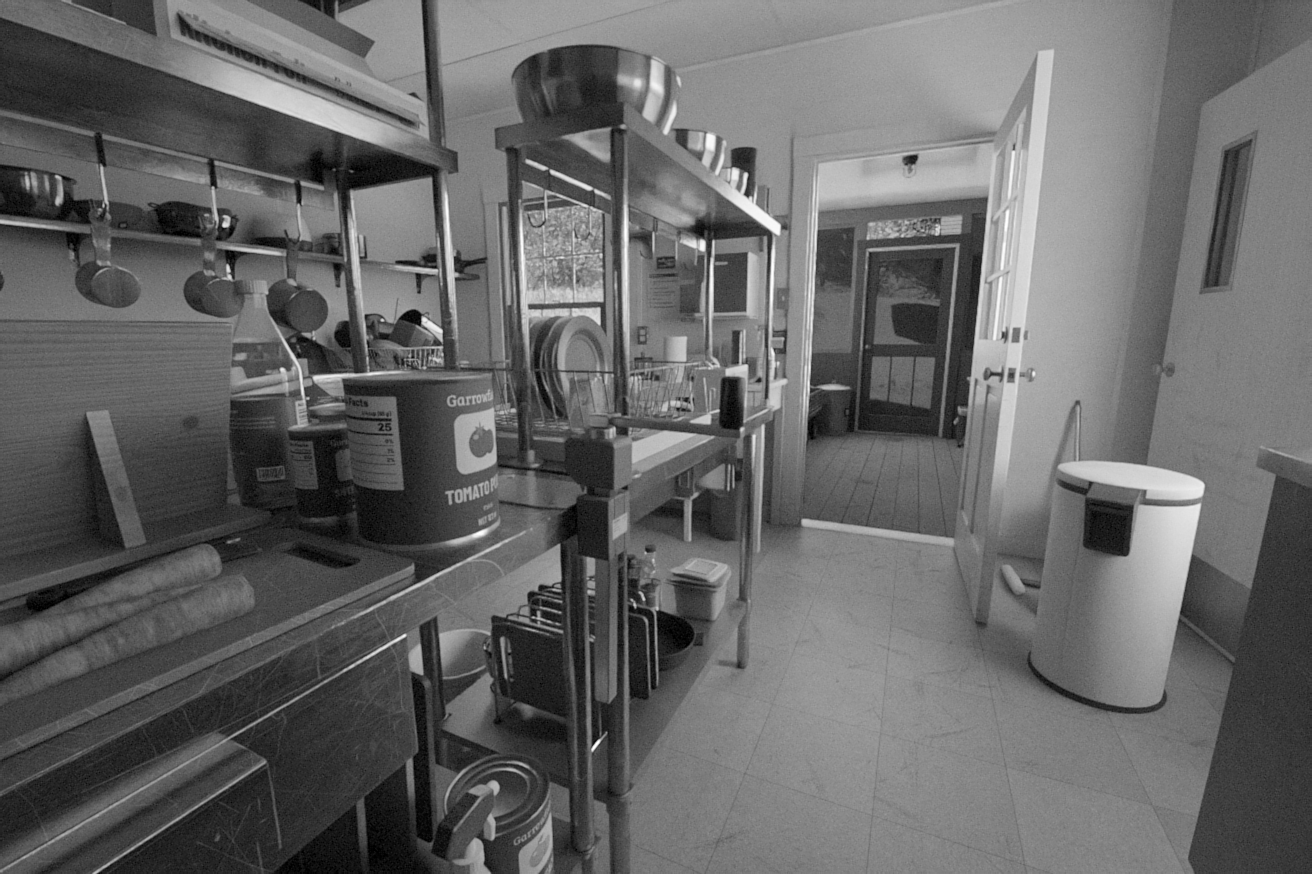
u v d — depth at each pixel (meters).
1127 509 1.477
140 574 0.437
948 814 1.280
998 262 2.340
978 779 1.381
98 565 0.520
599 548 0.727
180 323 0.580
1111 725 1.564
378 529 0.579
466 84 3.302
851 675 1.818
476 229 3.912
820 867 1.154
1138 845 1.188
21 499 0.514
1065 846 1.191
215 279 0.782
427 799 0.909
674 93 0.944
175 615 0.382
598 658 0.781
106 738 0.304
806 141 2.883
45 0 0.438
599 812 1.295
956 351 5.801
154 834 0.302
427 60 0.808
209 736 0.352
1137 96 2.308
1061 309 2.552
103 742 0.302
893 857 1.174
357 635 0.447
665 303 3.391
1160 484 1.513
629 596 1.789
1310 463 0.783
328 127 0.664
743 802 1.322
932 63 2.603
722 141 1.170
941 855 1.177
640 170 1.085
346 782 0.452
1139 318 2.434
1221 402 1.971
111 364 0.539
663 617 1.630
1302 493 0.832
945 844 1.203
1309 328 1.611
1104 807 1.289
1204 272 2.091
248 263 2.852
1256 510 1.780
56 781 0.285
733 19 2.627
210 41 0.549
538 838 0.800
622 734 1.012
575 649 0.849
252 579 0.488
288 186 0.858
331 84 0.652
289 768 0.406
